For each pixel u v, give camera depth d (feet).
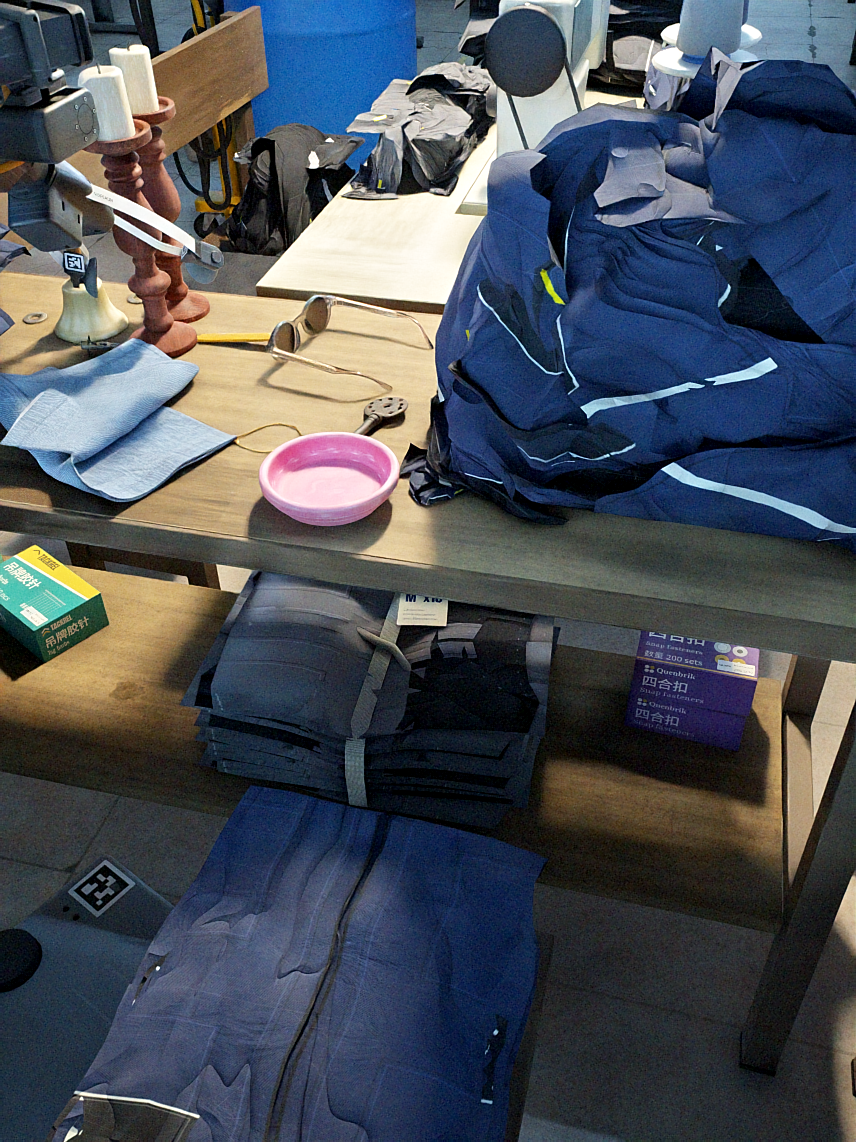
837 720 5.663
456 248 4.513
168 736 4.357
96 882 4.358
